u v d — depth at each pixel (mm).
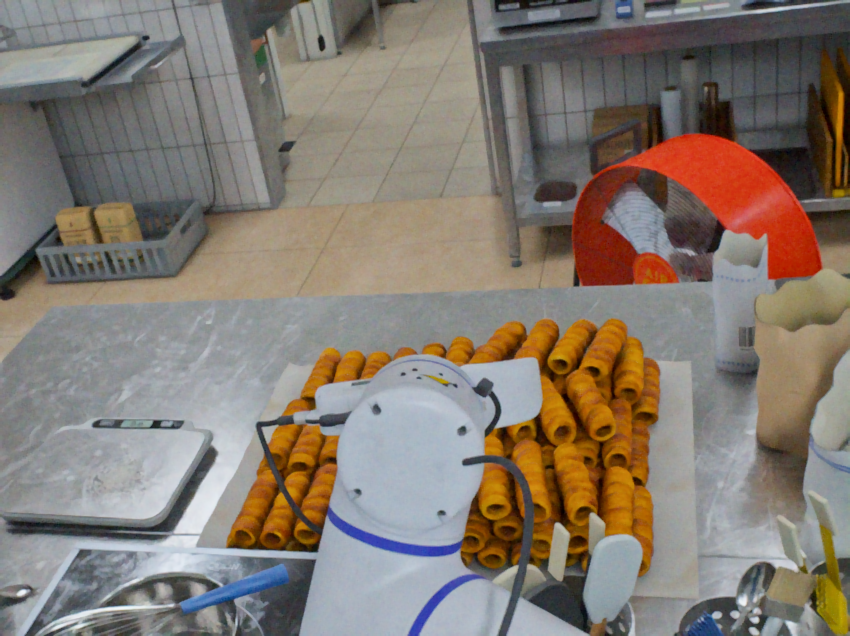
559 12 3411
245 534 1469
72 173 4916
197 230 4530
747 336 1617
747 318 1601
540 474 1352
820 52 3810
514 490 1399
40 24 4552
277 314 2108
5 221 4411
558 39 3373
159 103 4606
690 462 1500
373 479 708
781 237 2512
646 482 1454
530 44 3405
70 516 1622
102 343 2142
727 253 1653
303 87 6216
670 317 1832
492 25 3575
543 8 3419
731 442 1522
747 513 1395
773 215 2519
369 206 4563
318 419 894
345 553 733
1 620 1488
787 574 1053
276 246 4391
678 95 3680
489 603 686
